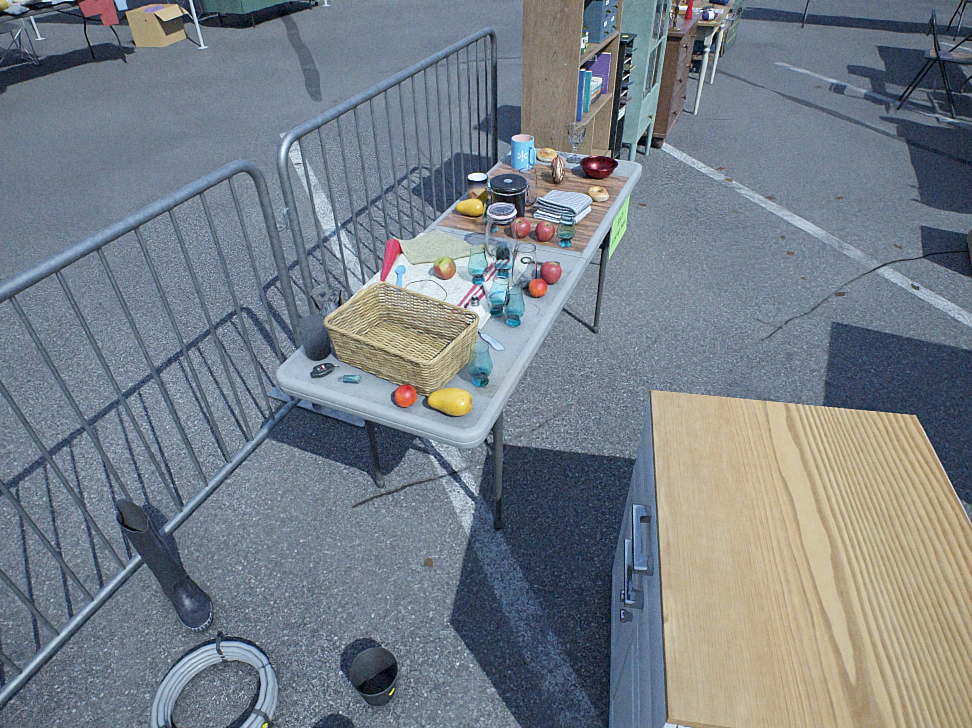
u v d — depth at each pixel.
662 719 0.974
